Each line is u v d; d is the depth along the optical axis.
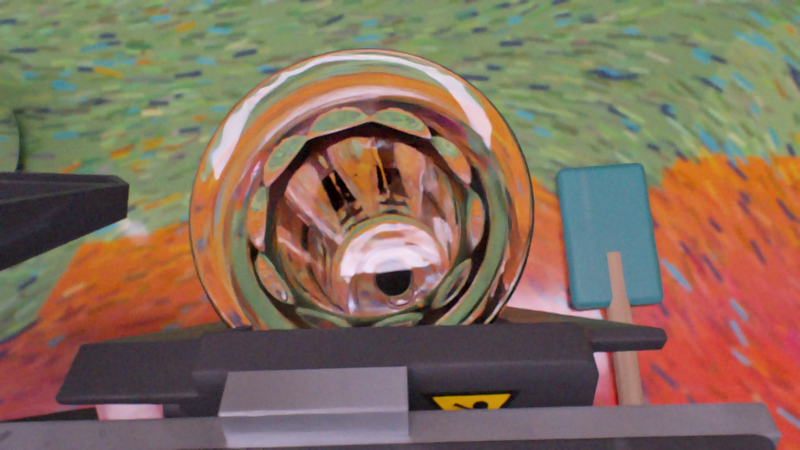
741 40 0.279
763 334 0.253
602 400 0.250
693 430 0.083
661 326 0.255
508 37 0.284
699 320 0.255
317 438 0.083
